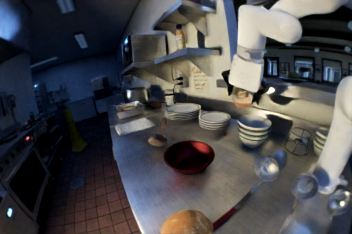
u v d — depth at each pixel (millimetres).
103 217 898
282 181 261
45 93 3403
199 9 618
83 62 4227
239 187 290
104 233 728
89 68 4445
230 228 187
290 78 452
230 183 310
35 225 392
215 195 282
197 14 669
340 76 2682
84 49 3230
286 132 471
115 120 958
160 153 494
